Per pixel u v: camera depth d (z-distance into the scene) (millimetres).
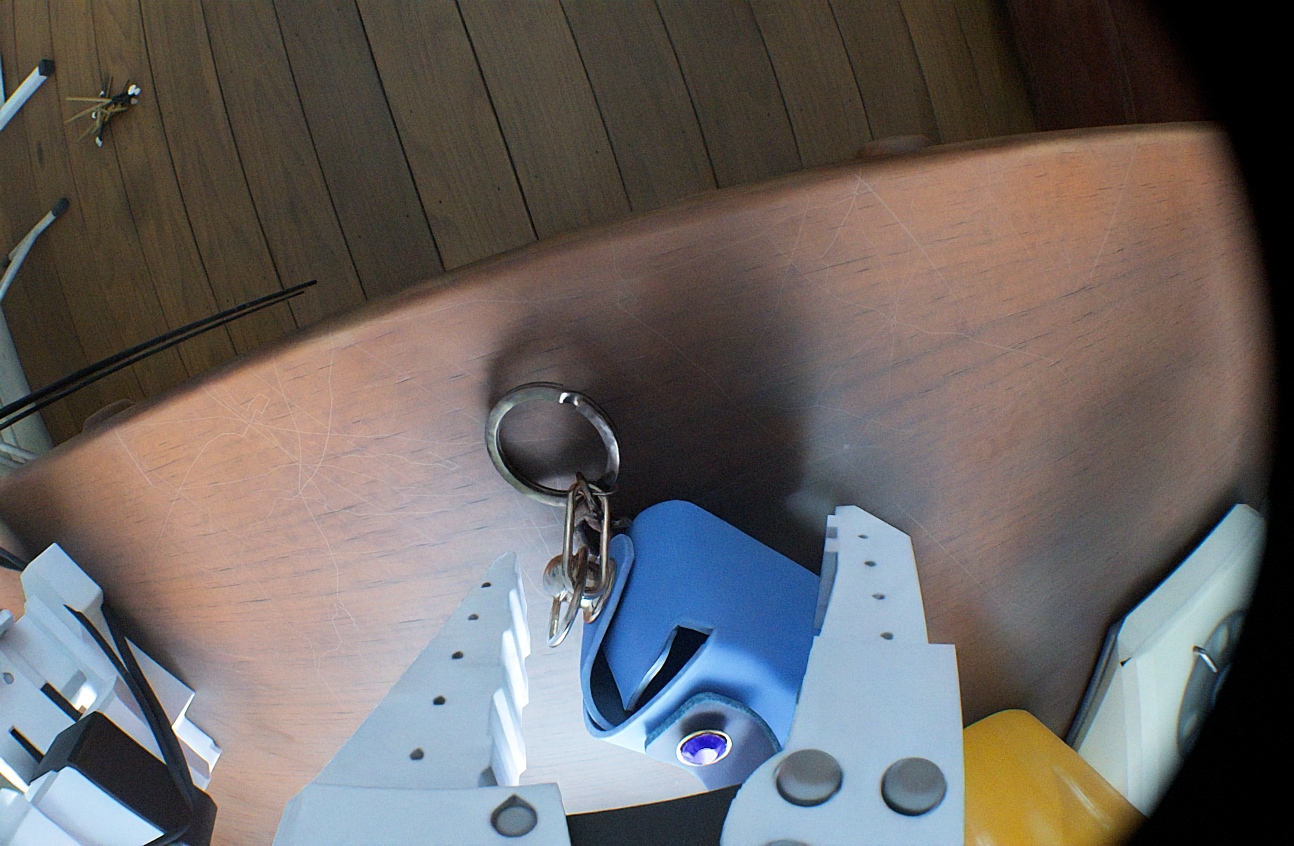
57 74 703
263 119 767
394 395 111
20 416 182
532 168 792
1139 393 101
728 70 721
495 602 88
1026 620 131
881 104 714
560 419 111
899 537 83
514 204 812
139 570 136
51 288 875
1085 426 106
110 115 682
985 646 135
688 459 113
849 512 97
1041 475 112
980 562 122
